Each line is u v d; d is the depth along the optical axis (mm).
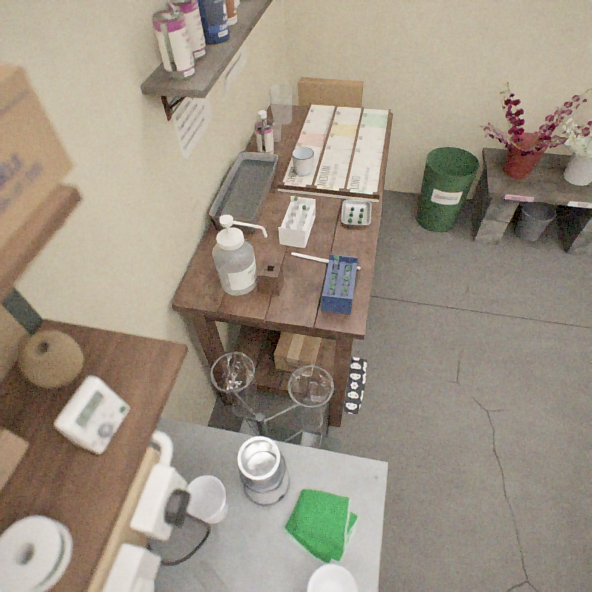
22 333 687
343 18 2165
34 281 787
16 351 680
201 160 1448
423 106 2432
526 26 2027
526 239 2587
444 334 2196
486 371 2057
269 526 903
